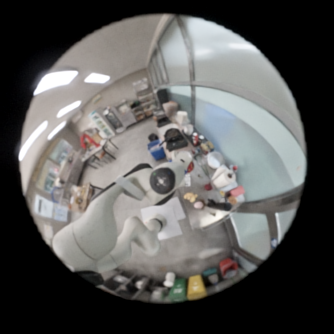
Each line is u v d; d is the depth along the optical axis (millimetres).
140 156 2274
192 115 1001
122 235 199
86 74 504
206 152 756
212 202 408
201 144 828
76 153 2772
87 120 2935
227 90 305
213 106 886
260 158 1093
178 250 733
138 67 1752
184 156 288
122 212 1376
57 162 1592
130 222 277
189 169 405
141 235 245
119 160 2457
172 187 154
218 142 1056
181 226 1010
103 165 2594
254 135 1523
